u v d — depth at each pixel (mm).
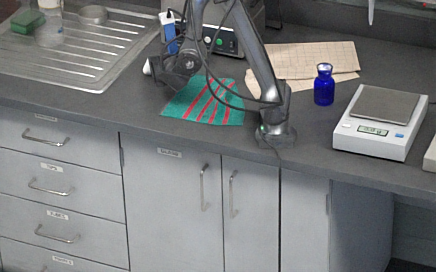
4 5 3878
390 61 3465
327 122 3206
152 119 3241
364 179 3001
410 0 3492
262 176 3169
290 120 3219
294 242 3241
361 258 3592
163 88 3373
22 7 3799
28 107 3337
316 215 3163
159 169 3302
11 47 3599
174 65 3083
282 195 3175
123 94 3351
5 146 3498
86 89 3372
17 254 3717
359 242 3526
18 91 3379
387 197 3758
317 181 3104
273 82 3059
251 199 3225
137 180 3356
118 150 3328
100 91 3363
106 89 3376
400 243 3958
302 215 3182
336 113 3242
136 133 3226
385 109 3124
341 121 3103
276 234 3252
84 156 3391
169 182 3312
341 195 3220
